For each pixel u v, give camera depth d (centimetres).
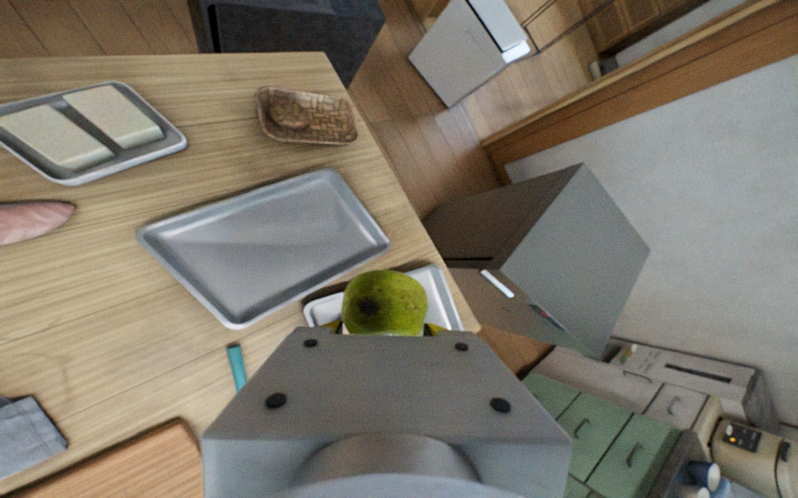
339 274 42.9
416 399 8.8
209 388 37.3
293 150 44.6
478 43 133.7
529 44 216.8
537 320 90.7
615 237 99.8
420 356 11.8
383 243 48.0
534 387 163.0
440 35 140.7
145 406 34.2
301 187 44.4
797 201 100.4
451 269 91.7
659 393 140.7
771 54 87.7
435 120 168.3
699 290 138.5
